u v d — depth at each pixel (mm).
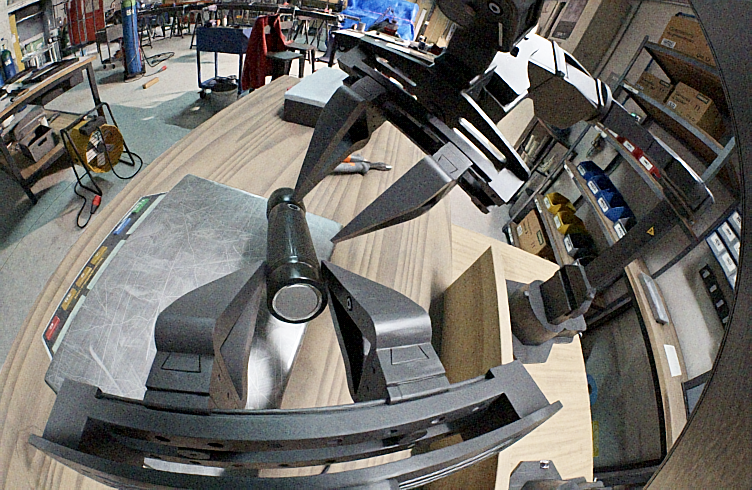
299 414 56
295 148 535
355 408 60
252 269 113
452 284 385
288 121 599
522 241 1887
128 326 153
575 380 434
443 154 136
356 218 147
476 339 268
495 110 153
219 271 211
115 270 173
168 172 399
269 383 169
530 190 2232
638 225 262
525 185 2495
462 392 64
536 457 312
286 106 565
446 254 460
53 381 93
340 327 112
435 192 129
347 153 174
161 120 1897
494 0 62
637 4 791
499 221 2244
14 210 818
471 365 256
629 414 746
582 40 1405
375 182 531
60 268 224
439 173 128
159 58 3018
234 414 52
